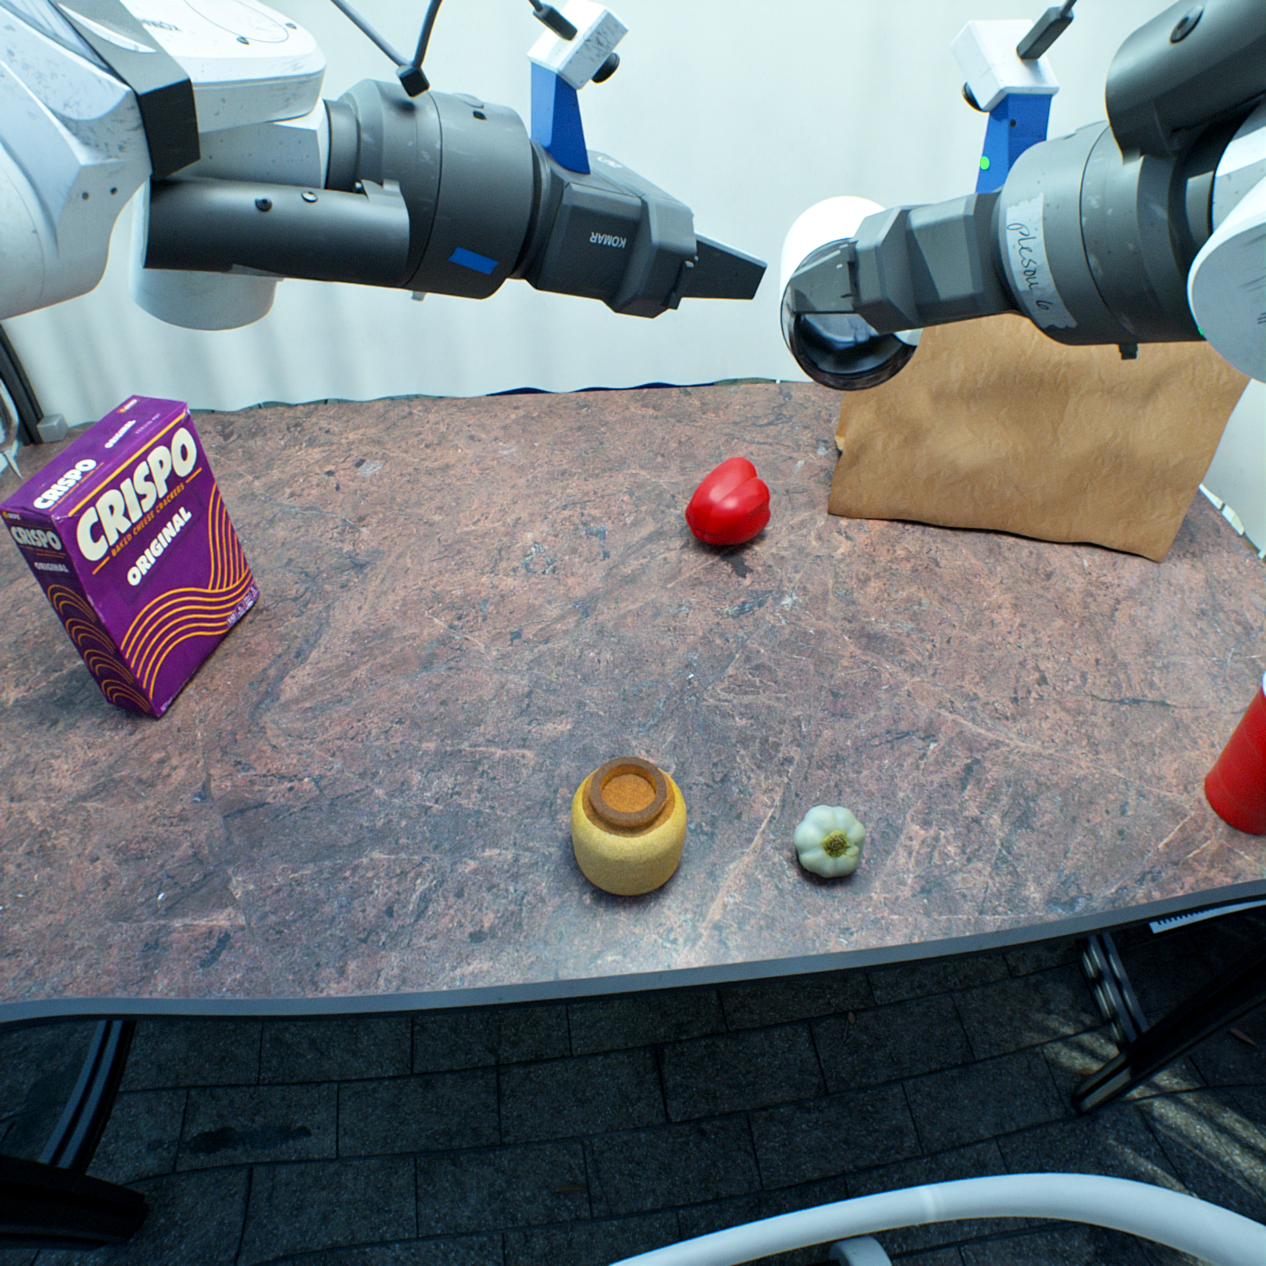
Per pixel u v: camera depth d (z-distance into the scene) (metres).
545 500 0.906
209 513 0.698
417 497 0.908
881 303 0.365
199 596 0.698
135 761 0.648
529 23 0.785
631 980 0.540
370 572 0.817
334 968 0.532
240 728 0.675
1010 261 0.312
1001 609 0.782
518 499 0.907
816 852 0.566
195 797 0.626
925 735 0.673
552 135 0.358
